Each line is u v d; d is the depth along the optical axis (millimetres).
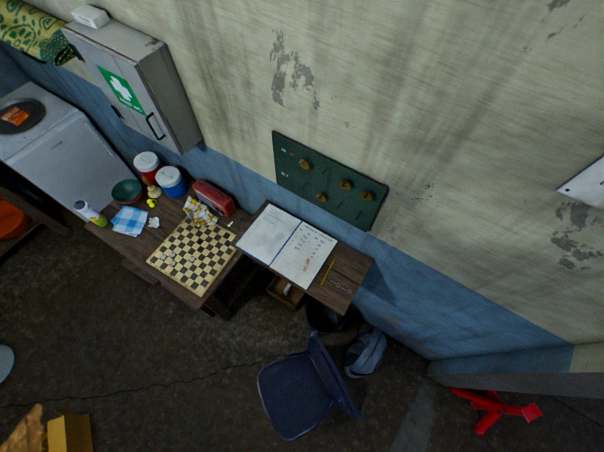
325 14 591
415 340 1886
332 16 586
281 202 1391
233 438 1831
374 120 726
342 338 2118
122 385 1951
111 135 2090
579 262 717
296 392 1531
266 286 2283
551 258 755
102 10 965
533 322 1016
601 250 659
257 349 2072
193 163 1633
